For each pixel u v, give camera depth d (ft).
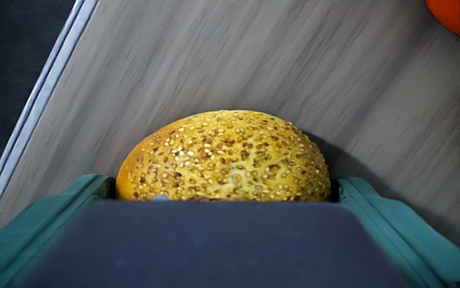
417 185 0.498
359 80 0.456
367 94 0.462
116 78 0.448
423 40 0.445
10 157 0.478
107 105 0.456
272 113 0.465
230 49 0.442
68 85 0.449
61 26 3.182
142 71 0.446
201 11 0.429
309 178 0.388
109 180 0.434
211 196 0.367
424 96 0.464
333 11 0.433
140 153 0.404
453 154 0.487
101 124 0.463
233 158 0.367
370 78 0.456
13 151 0.476
